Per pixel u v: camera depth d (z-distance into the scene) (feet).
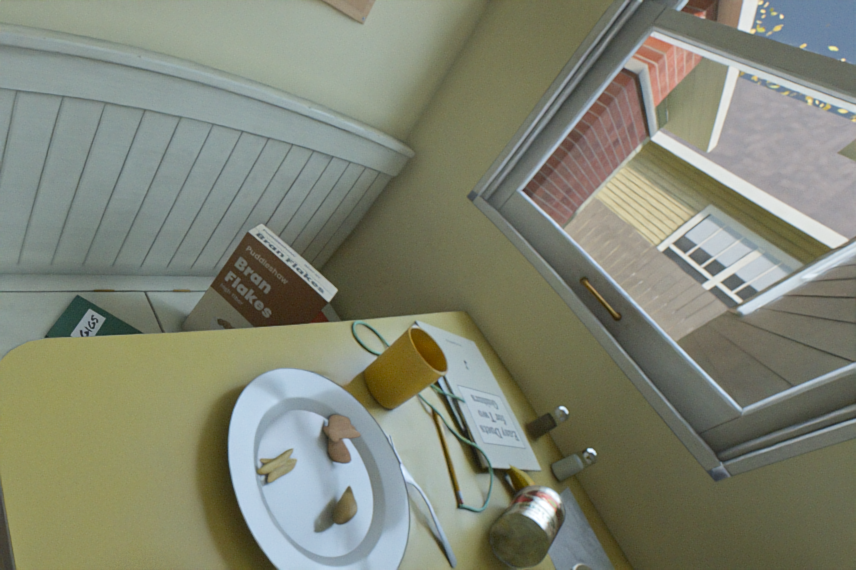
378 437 1.301
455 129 2.300
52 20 1.911
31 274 3.113
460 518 1.139
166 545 1.019
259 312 2.455
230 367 1.499
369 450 1.275
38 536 0.994
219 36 2.053
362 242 3.345
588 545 1.037
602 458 1.241
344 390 1.427
